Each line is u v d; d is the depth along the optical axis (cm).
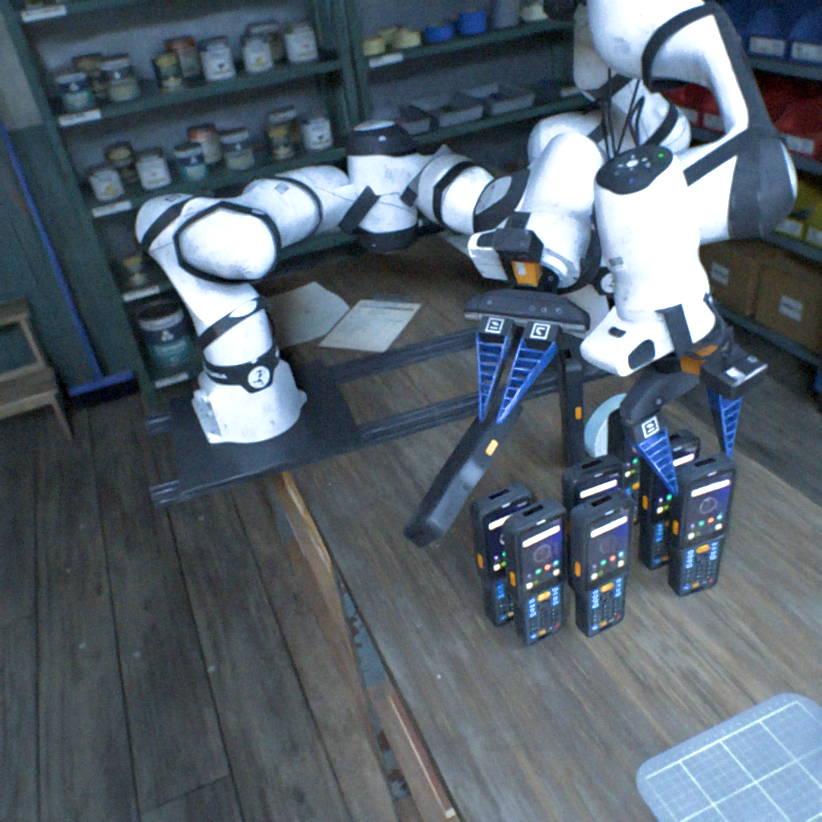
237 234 106.1
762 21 261.1
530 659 90.9
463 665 91.4
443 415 130.9
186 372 325.1
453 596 100.4
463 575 103.2
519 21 319.4
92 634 226.2
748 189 72.2
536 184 90.4
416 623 97.5
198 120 316.1
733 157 73.0
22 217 309.4
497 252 82.2
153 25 294.0
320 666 206.9
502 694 87.5
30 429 325.5
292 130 316.9
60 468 299.0
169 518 267.9
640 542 98.9
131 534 261.4
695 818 73.5
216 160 311.4
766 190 71.8
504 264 90.0
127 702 204.8
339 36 283.8
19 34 247.0
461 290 174.4
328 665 206.8
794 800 73.7
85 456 303.7
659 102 120.0
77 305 334.1
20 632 230.4
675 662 88.2
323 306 176.1
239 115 321.1
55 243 318.7
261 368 123.5
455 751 82.5
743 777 76.1
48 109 260.0
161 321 319.4
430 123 328.1
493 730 84.0
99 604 236.0
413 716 86.7
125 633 225.0
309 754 185.9
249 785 181.2
